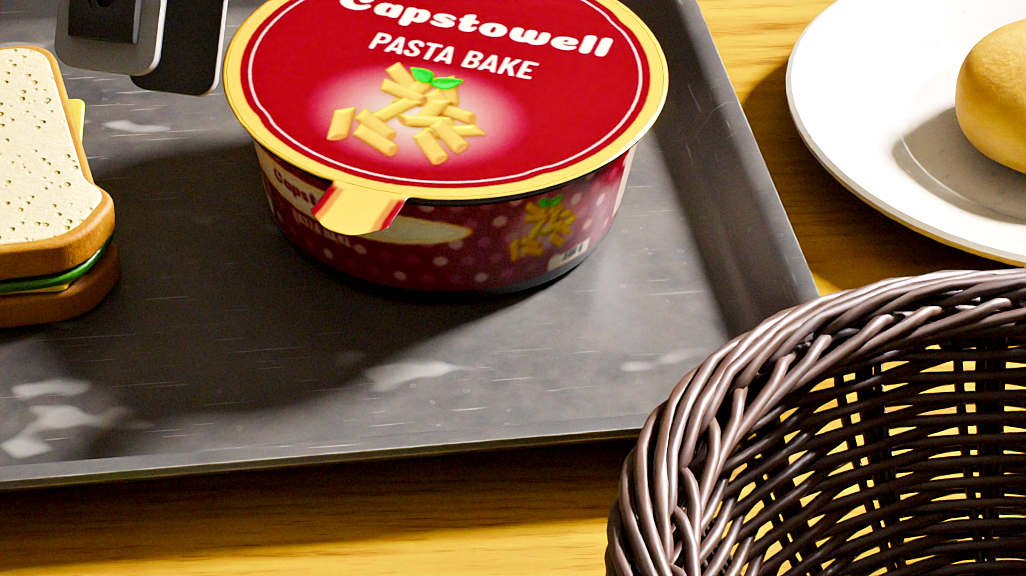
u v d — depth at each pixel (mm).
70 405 646
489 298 690
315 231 680
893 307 549
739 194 714
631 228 720
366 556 606
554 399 654
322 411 647
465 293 681
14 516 615
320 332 675
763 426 543
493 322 681
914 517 575
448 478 631
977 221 715
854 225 730
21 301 665
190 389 653
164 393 651
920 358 567
